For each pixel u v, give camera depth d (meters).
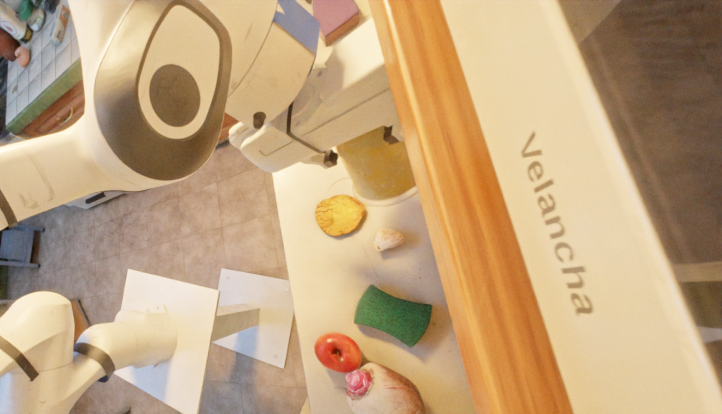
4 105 1.298
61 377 0.441
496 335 0.105
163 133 0.157
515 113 0.083
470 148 0.115
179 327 0.708
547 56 0.068
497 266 0.107
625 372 0.064
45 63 1.096
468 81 0.104
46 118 1.230
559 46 0.064
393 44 0.136
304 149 0.298
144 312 0.720
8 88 1.278
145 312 0.719
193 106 0.158
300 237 0.500
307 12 0.193
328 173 0.485
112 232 2.112
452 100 0.120
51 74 1.058
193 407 0.661
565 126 0.067
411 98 0.128
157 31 0.140
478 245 0.110
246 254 1.482
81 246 2.315
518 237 0.093
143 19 0.141
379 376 0.361
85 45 0.158
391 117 0.231
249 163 1.529
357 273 0.445
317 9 0.498
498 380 0.104
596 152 0.060
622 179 0.057
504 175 0.094
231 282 1.499
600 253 0.064
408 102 0.130
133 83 0.141
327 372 0.454
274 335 1.342
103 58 0.149
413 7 0.131
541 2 0.067
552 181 0.073
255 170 1.504
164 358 0.705
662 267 0.053
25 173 0.227
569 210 0.070
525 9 0.072
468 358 0.119
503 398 0.102
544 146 0.074
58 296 0.470
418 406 0.336
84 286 2.235
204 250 1.632
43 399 0.416
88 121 0.175
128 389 1.851
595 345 0.071
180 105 0.155
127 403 1.843
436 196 0.120
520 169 0.085
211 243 1.611
